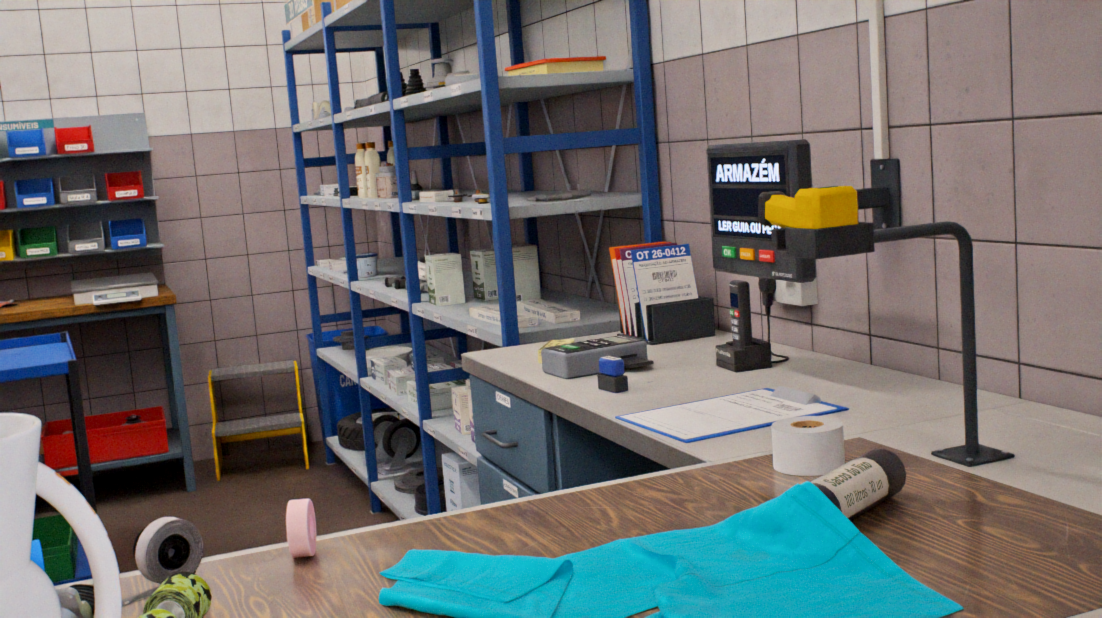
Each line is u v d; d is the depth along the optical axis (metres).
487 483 2.802
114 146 5.590
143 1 5.593
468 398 3.511
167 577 1.383
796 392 2.082
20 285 5.515
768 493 1.571
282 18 5.832
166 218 5.722
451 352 5.110
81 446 3.733
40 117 5.478
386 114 4.062
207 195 5.782
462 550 1.440
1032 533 1.348
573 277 3.741
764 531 1.365
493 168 2.929
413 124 5.232
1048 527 1.363
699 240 2.955
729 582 1.266
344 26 4.560
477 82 2.957
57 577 3.828
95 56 5.539
